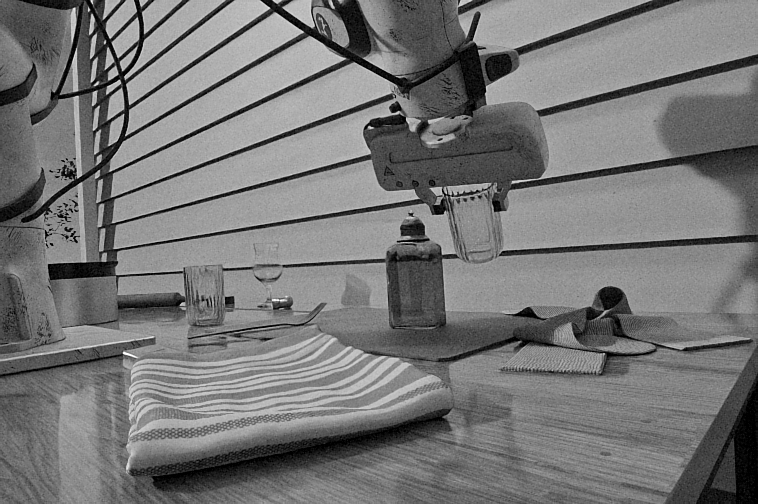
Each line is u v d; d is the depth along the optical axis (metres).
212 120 1.521
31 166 0.586
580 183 0.775
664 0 0.684
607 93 0.738
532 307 0.643
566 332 0.428
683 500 0.193
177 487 0.210
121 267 2.093
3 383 0.444
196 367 0.401
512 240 0.849
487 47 0.509
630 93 0.720
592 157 0.753
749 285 0.625
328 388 0.320
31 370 0.499
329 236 1.178
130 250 2.036
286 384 0.335
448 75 0.465
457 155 0.540
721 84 0.641
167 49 1.745
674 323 0.504
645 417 0.259
